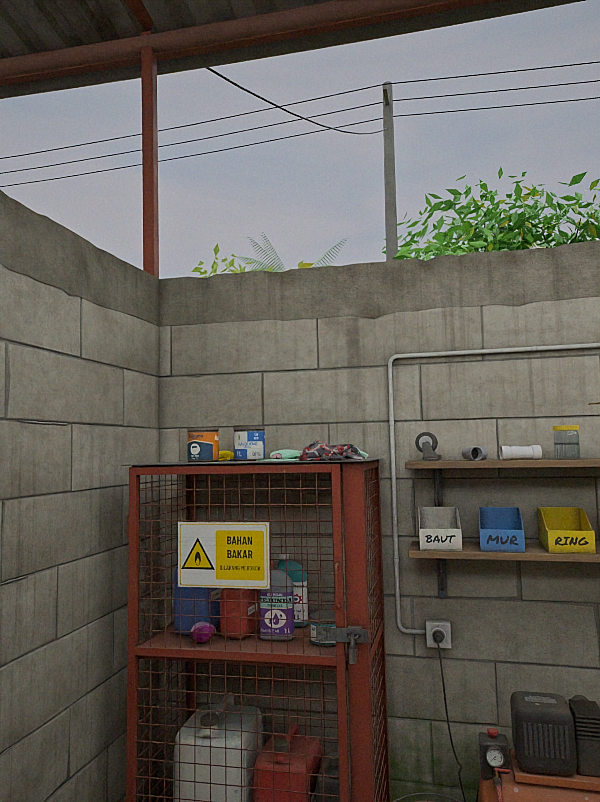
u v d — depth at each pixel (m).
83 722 1.981
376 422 2.367
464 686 2.227
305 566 2.385
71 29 2.992
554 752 1.890
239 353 2.505
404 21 2.806
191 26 2.951
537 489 2.219
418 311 2.356
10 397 1.700
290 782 1.852
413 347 2.351
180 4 2.843
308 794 1.982
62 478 1.910
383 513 2.333
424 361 2.338
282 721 2.362
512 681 2.194
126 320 2.324
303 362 2.443
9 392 1.698
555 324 2.244
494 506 2.248
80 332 2.039
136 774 1.972
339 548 1.860
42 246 1.859
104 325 2.175
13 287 1.731
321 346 2.431
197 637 2.016
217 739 2.022
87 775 1.995
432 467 2.066
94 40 3.017
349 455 1.922
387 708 2.262
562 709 1.914
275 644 2.009
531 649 2.188
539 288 2.264
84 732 1.985
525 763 1.907
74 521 1.964
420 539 2.071
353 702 1.839
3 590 1.651
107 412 2.171
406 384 2.347
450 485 2.287
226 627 2.073
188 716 2.416
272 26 2.631
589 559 1.942
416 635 2.277
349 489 1.886
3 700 1.642
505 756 1.956
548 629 2.180
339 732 1.823
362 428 2.374
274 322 2.481
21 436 1.737
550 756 1.892
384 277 2.392
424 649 2.267
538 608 2.192
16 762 1.684
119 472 2.237
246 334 2.504
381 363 2.374
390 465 2.340
